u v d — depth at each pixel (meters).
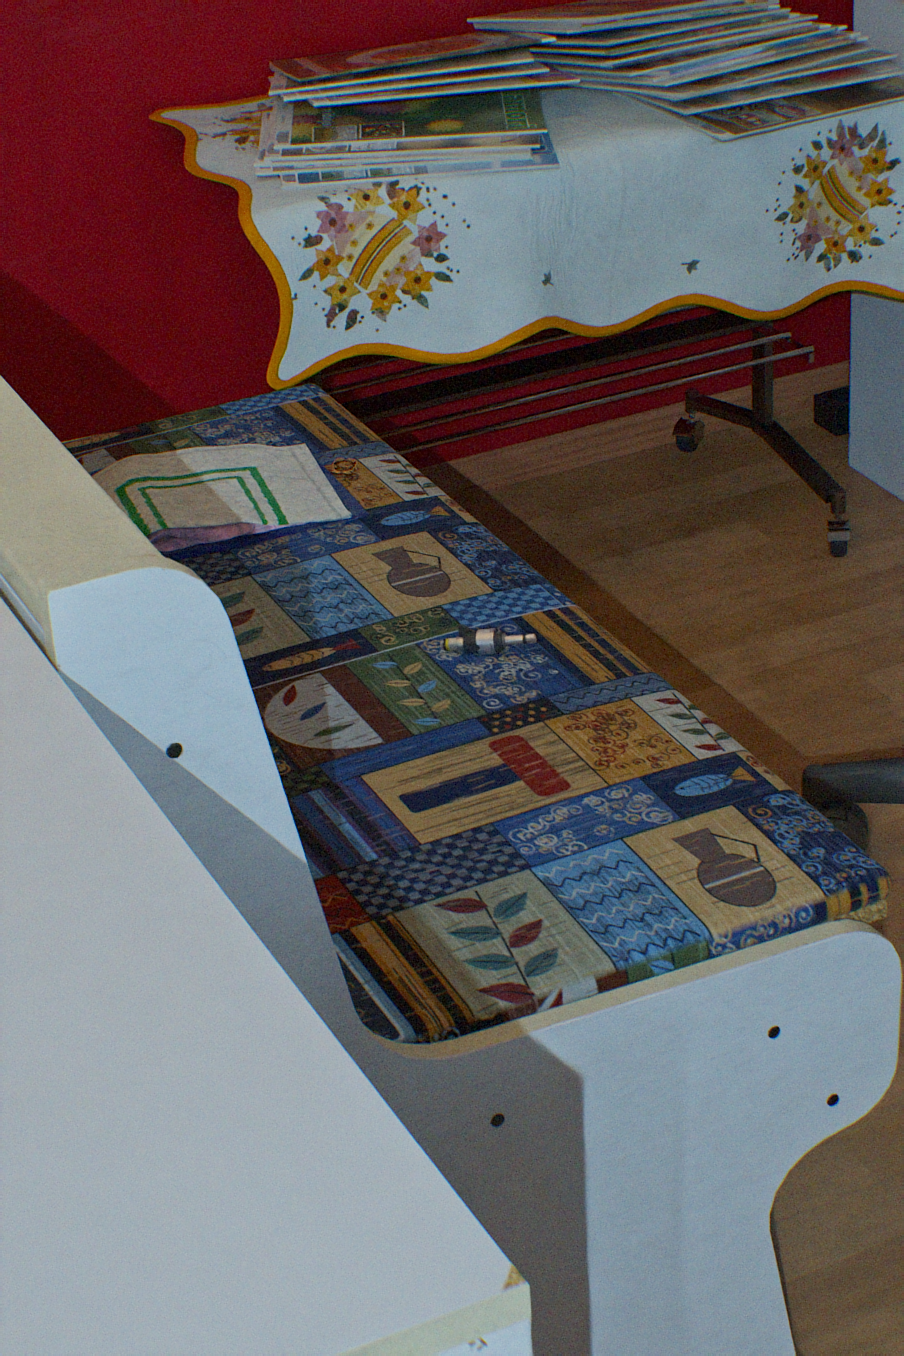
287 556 2.266
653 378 3.455
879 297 3.234
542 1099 1.741
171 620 1.458
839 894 1.817
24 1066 1.127
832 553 3.177
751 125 2.806
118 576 1.431
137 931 1.210
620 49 2.859
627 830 1.881
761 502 3.327
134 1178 1.060
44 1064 1.127
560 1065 1.735
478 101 2.870
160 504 2.298
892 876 2.606
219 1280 1.006
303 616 2.172
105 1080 1.116
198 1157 1.070
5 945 1.205
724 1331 1.930
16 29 2.869
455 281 2.747
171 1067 1.122
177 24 2.951
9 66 2.884
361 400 3.042
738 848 1.859
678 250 2.871
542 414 2.988
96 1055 1.131
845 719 2.867
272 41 3.012
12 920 1.222
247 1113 1.093
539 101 2.860
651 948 1.767
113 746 1.476
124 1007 1.160
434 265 2.736
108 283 3.053
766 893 1.813
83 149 2.967
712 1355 1.936
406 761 1.972
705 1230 1.871
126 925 1.215
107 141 2.976
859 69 2.899
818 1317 2.079
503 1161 1.750
